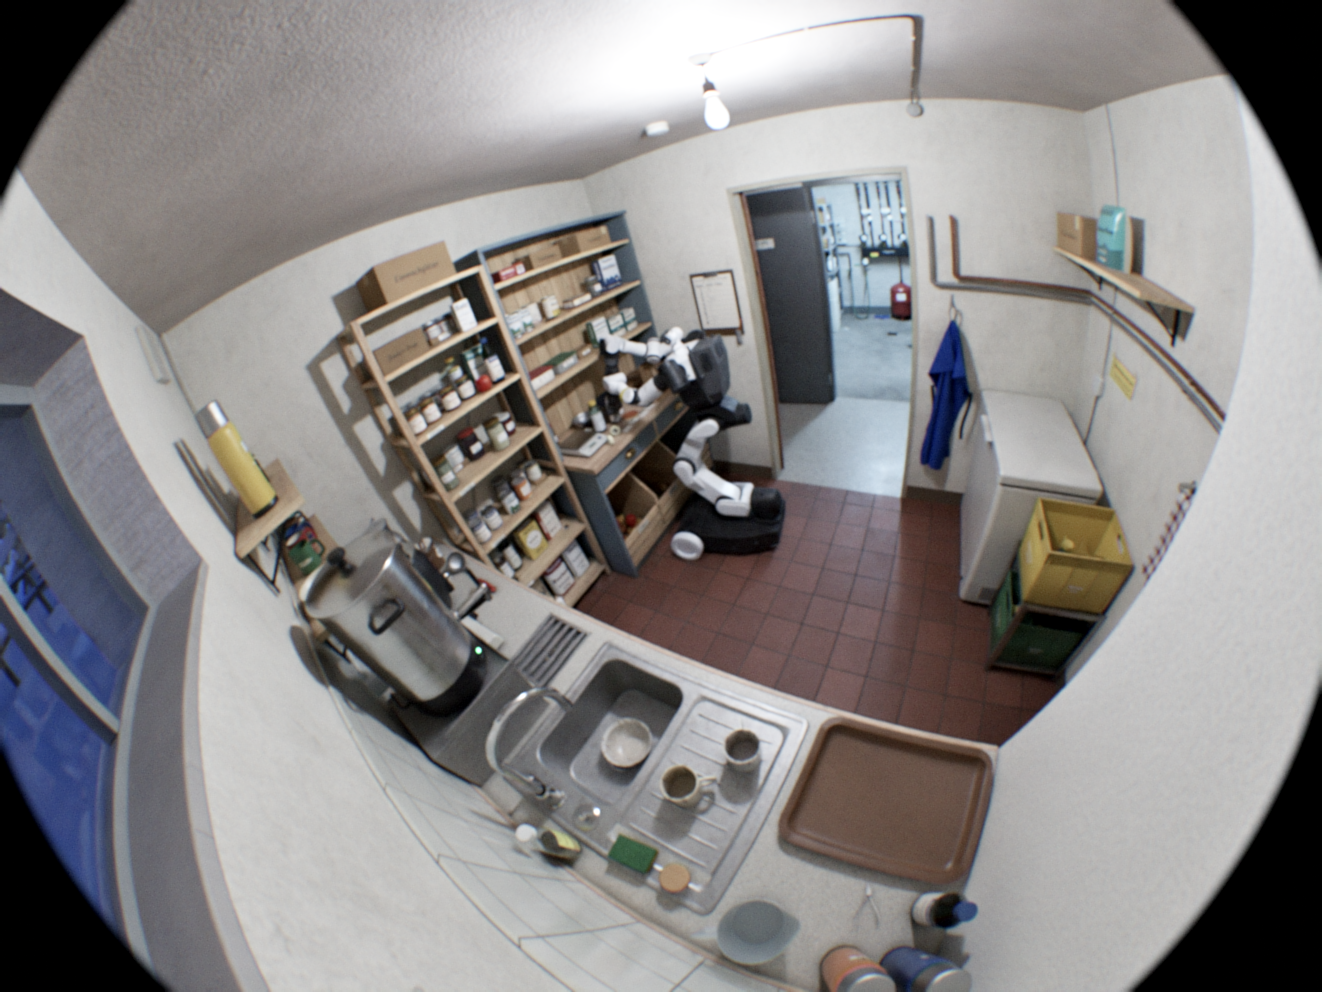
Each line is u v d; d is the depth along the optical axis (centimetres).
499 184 166.1
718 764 77.2
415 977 10.1
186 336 81.0
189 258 50.1
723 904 50.3
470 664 81.8
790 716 81.3
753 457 298.0
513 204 193.7
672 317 263.5
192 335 83.1
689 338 215.1
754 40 63.9
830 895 46.0
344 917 11.6
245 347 103.4
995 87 72.3
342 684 64.6
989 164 109.7
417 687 71.0
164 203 26.4
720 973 33.3
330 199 81.6
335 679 62.8
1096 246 81.0
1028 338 144.6
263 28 12.7
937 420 193.0
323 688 54.4
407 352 144.5
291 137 40.7
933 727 128.1
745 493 240.4
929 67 70.5
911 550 208.4
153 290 45.9
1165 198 35.1
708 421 213.2
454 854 34.7
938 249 150.6
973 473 185.9
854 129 136.5
